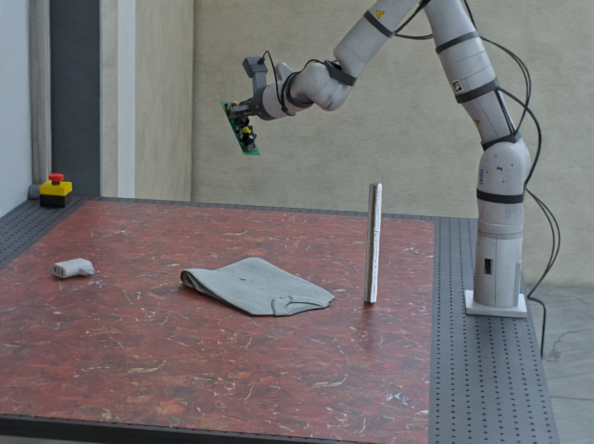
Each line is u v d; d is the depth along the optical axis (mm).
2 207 3206
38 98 3392
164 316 2467
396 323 2472
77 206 3341
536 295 5585
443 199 5719
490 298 2550
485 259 2540
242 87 5721
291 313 2503
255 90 2731
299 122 5724
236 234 3105
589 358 4805
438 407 2061
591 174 5606
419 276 2799
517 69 5543
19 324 2391
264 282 2675
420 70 5599
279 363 2233
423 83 5610
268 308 2510
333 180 5765
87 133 4270
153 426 1947
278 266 2839
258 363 2229
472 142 5642
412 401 2079
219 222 3218
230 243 3020
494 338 2407
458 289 2715
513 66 5542
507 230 2514
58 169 4312
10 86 3212
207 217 3266
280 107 2635
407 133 5671
